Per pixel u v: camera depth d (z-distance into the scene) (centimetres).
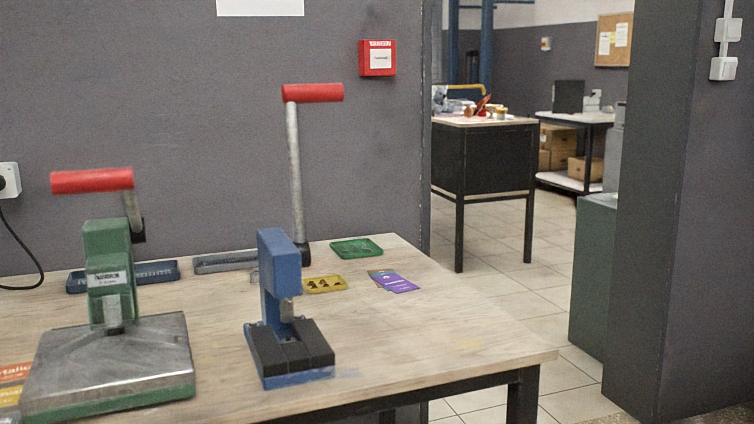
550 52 691.0
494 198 389.2
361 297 125.3
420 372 95.5
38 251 143.9
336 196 166.0
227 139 152.8
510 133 382.6
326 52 156.3
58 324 114.4
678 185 205.2
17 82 134.7
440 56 810.2
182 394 87.2
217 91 149.4
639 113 217.9
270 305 104.2
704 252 218.0
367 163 166.9
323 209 165.6
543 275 387.4
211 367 97.9
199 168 152.1
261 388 91.5
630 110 221.8
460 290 128.4
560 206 560.1
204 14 144.5
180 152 149.7
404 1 160.2
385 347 103.8
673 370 226.4
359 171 166.6
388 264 144.8
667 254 211.9
